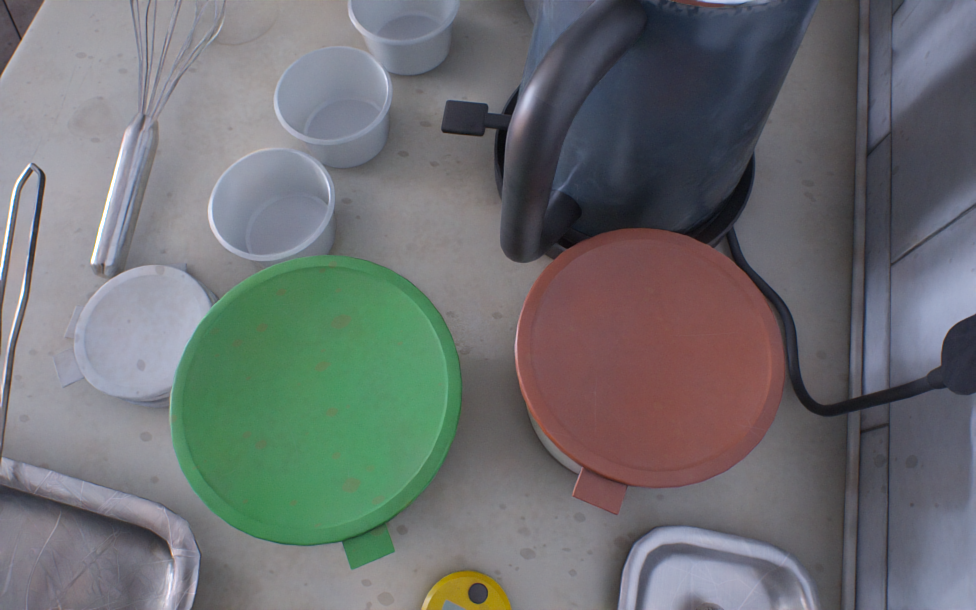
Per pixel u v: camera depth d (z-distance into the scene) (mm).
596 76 253
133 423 410
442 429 314
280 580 377
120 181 436
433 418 317
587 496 286
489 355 421
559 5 299
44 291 443
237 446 314
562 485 392
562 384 301
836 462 393
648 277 318
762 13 257
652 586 369
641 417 295
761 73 291
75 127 489
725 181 372
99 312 397
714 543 362
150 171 454
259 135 483
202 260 449
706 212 395
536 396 298
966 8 373
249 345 332
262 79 501
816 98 484
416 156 474
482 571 376
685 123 309
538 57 341
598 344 307
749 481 390
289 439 315
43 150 483
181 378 325
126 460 402
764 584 367
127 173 438
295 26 518
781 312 419
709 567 372
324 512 303
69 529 387
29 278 391
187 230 457
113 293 401
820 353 416
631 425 294
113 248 428
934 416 328
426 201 461
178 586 339
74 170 476
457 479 394
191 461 311
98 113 493
